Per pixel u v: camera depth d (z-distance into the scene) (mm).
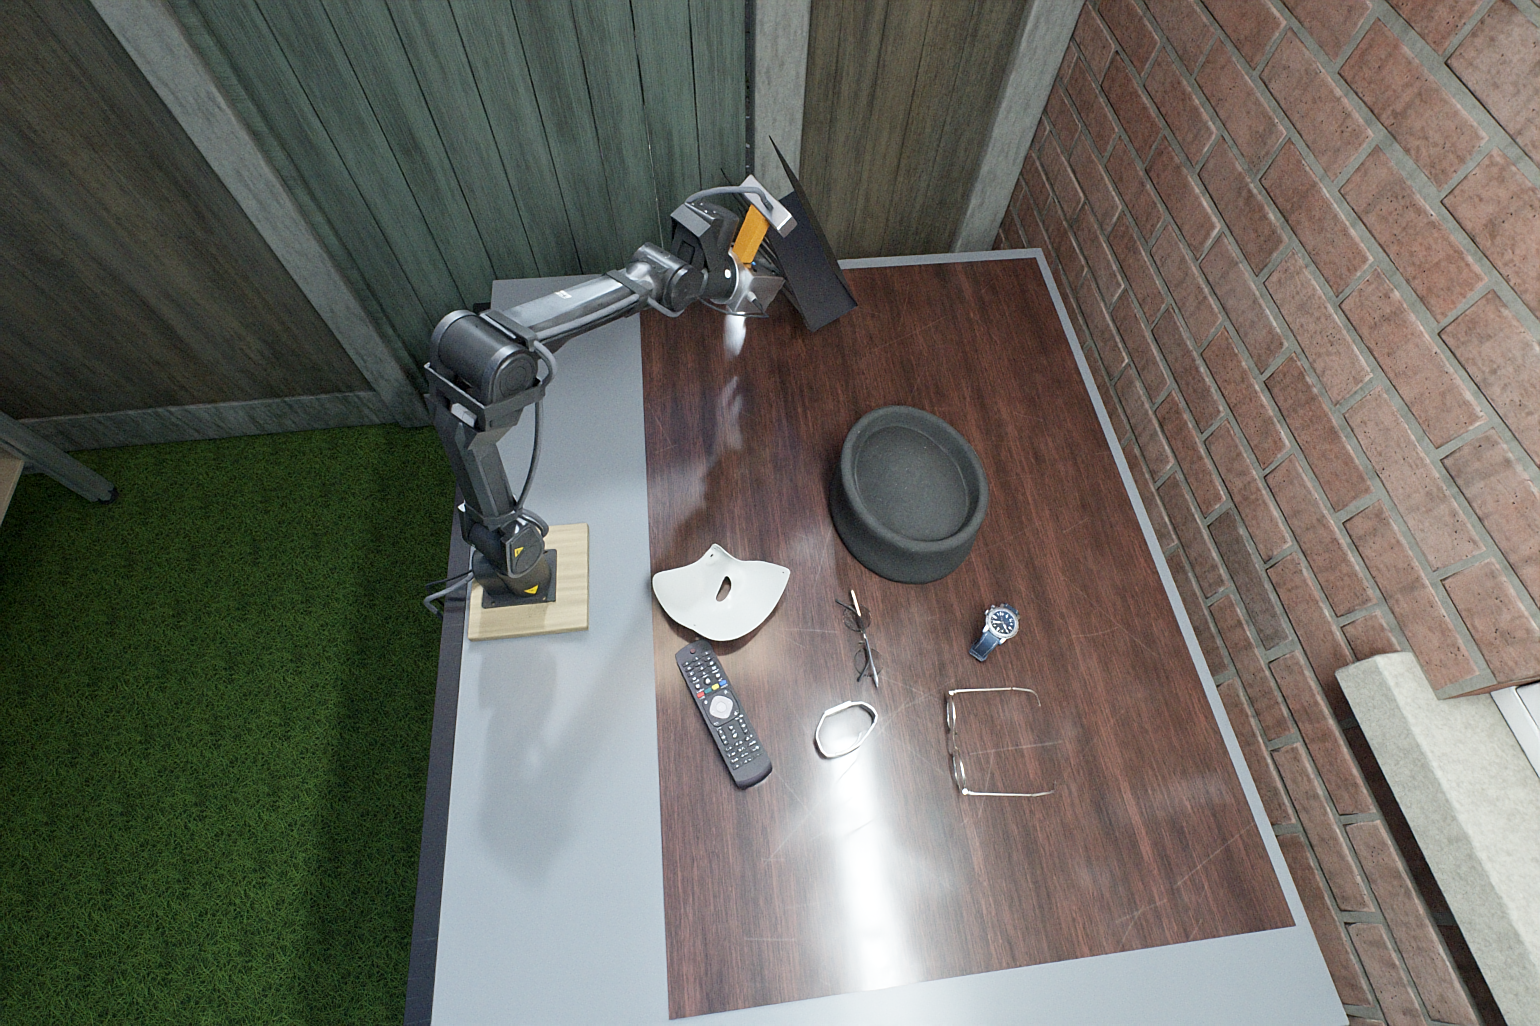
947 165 1663
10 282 1600
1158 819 928
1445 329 769
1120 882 893
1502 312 714
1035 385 1247
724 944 847
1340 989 999
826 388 1227
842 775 939
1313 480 960
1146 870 900
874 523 989
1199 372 1151
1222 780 953
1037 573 1082
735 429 1182
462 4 1258
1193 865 905
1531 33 667
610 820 906
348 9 1241
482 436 726
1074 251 1482
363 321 1791
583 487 1124
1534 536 707
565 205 1637
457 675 986
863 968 841
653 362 1239
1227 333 1084
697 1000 821
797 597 1051
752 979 832
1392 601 863
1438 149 760
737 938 850
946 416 1209
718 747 929
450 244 1686
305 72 1319
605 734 954
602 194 1624
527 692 976
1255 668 1097
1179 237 1169
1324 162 894
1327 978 855
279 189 1460
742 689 986
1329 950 1011
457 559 1064
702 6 1313
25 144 1350
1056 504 1139
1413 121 782
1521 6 675
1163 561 1102
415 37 1293
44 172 1400
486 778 924
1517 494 718
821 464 1157
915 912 869
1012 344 1287
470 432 716
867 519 993
